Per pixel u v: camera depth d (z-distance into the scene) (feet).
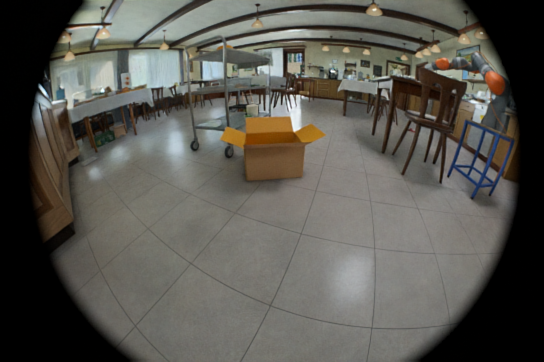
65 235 1.141
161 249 1.697
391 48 14.732
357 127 7.503
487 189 2.215
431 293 0.926
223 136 3.105
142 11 6.133
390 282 1.260
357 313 1.040
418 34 8.787
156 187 2.988
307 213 2.491
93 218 1.817
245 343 0.848
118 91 5.825
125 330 0.604
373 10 5.865
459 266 1.025
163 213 2.331
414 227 1.918
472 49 4.284
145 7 5.831
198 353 0.679
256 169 3.253
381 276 1.364
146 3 5.445
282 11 10.006
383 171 3.599
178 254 1.687
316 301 1.244
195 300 1.186
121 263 1.306
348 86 8.969
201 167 3.844
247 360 0.695
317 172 3.638
